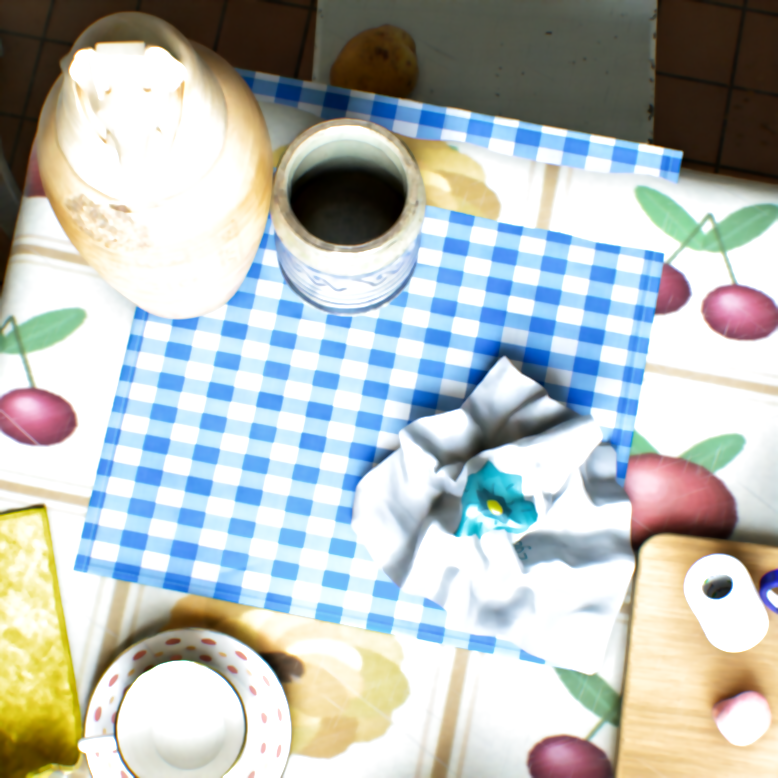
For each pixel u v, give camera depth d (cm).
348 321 145.5
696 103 229.8
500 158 148.4
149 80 111.2
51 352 145.0
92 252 125.5
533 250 146.8
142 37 112.7
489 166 148.1
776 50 231.4
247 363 144.8
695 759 136.6
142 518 142.1
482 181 147.8
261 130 123.5
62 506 142.4
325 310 143.6
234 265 131.2
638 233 147.0
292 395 144.2
